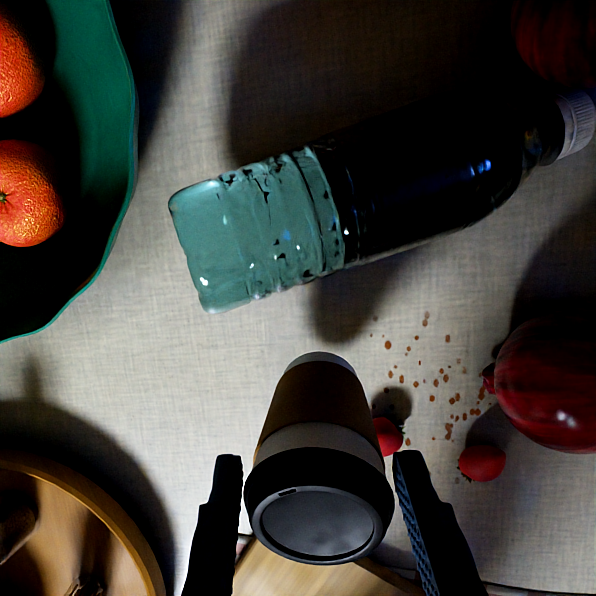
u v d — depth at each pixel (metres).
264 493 0.218
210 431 0.374
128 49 0.308
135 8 0.301
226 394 0.362
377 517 0.214
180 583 0.423
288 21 0.285
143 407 0.381
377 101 0.286
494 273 0.299
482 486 0.339
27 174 0.298
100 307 0.364
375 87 0.284
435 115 0.231
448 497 0.346
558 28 0.213
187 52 0.301
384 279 0.314
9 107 0.299
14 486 0.401
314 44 0.285
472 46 0.269
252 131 0.306
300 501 0.218
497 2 0.261
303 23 0.283
